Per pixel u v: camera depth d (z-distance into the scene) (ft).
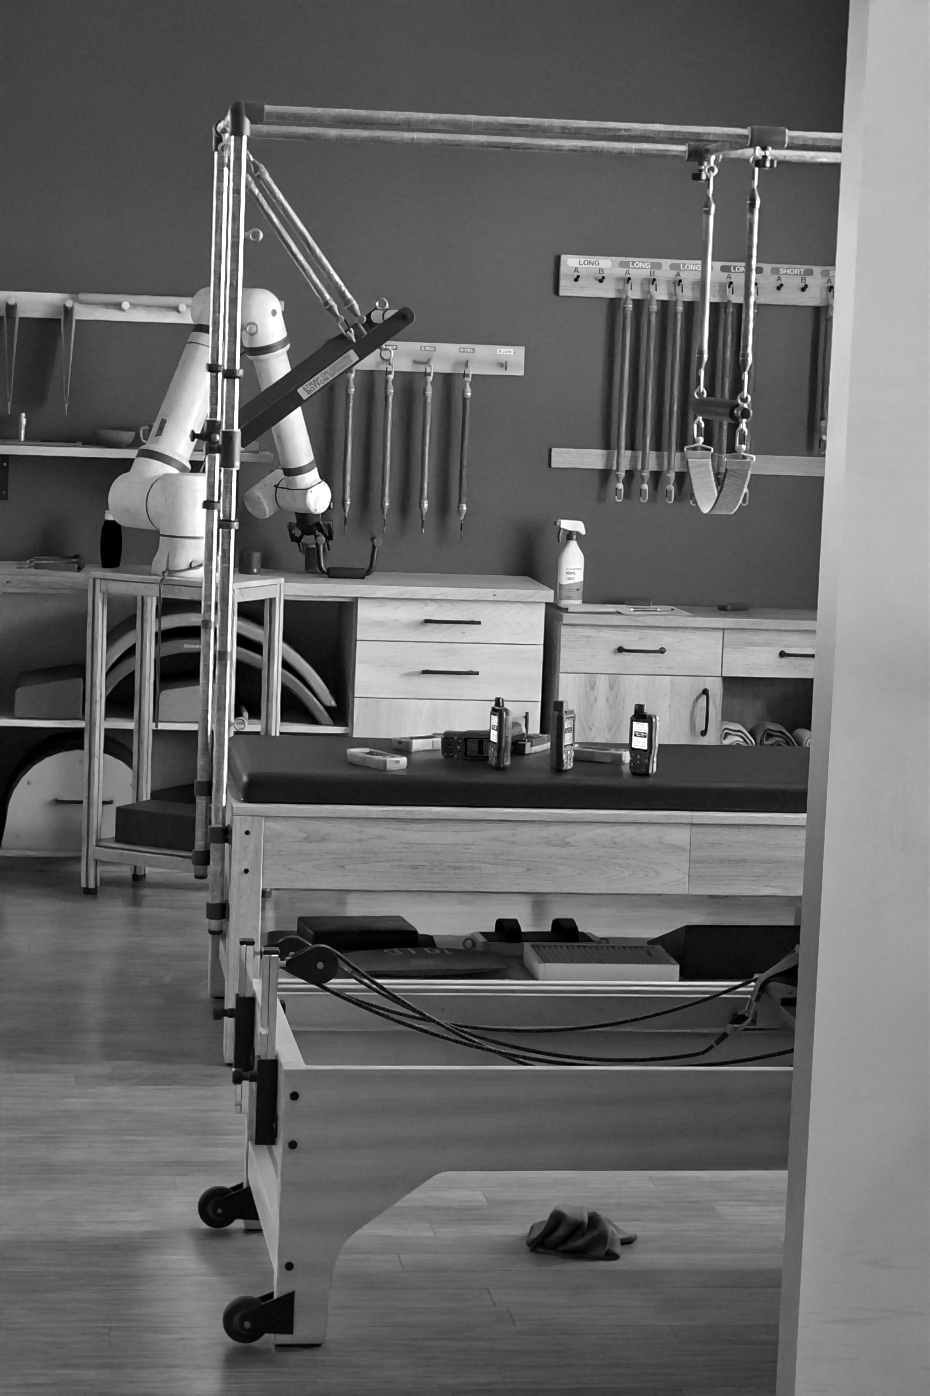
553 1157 16.324
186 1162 19.714
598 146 24.062
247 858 22.099
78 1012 23.818
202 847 24.334
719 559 31.725
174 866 28.211
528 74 30.858
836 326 10.935
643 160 31.115
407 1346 16.330
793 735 31.498
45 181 30.368
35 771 29.533
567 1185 19.530
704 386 31.482
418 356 30.999
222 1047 22.860
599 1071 16.302
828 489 10.994
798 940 23.516
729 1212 19.069
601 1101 16.324
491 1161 16.276
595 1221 18.153
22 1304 16.771
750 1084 16.434
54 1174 19.321
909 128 10.660
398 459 31.163
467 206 30.941
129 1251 17.795
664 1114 16.384
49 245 30.449
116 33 30.282
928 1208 11.157
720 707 30.717
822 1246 11.121
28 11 30.147
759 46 31.127
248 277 30.743
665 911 28.950
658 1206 19.139
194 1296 17.024
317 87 30.602
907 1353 11.215
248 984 17.819
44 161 30.343
